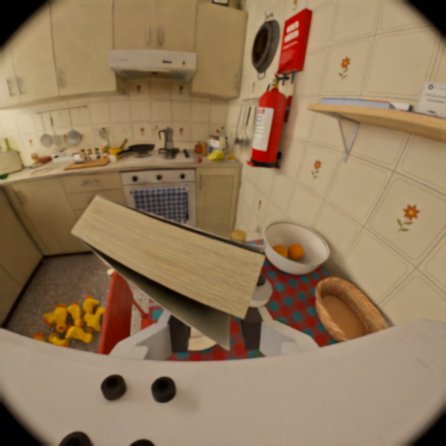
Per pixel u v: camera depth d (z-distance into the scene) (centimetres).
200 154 158.4
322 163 62.3
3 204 83.6
